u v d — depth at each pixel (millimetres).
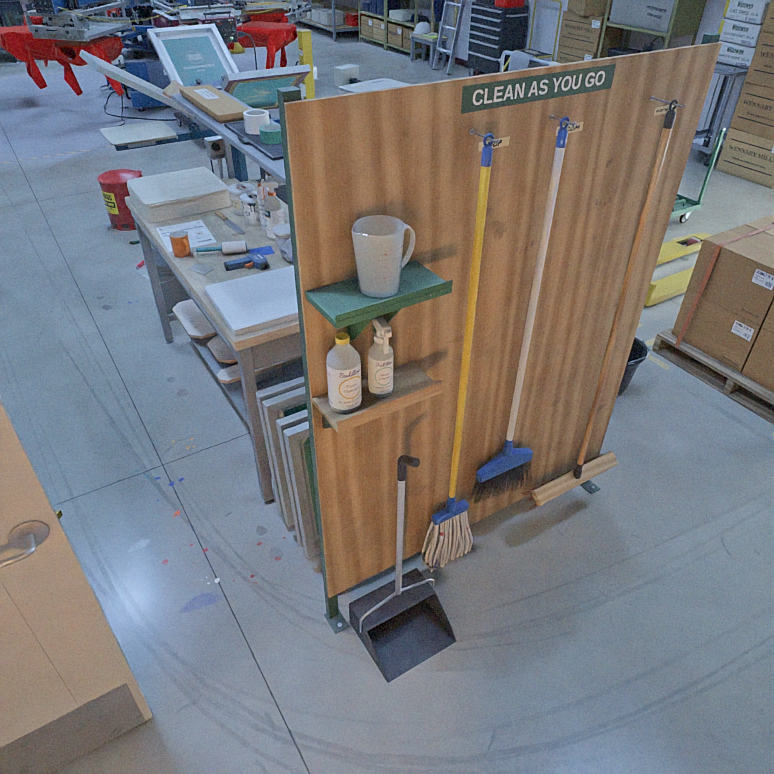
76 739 1934
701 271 3452
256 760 2003
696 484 2966
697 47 1776
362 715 2117
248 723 2092
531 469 2579
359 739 2057
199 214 3133
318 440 1809
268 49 7430
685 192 5885
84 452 3085
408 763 2002
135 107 7735
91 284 4388
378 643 2316
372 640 2325
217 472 2990
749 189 5965
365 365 1748
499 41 8581
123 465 3018
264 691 2176
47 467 3002
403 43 10514
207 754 2016
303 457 2281
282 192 3471
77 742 1945
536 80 1537
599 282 2131
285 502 2534
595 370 2429
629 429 3266
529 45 8625
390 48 11109
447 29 10121
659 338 3753
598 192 1882
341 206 1434
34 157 6426
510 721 2107
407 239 1588
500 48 8613
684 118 1911
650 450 3144
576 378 2385
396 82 4730
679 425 3295
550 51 8527
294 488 2305
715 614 2430
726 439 3215
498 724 2099
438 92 1411
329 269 1510
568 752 2033
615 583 2534
